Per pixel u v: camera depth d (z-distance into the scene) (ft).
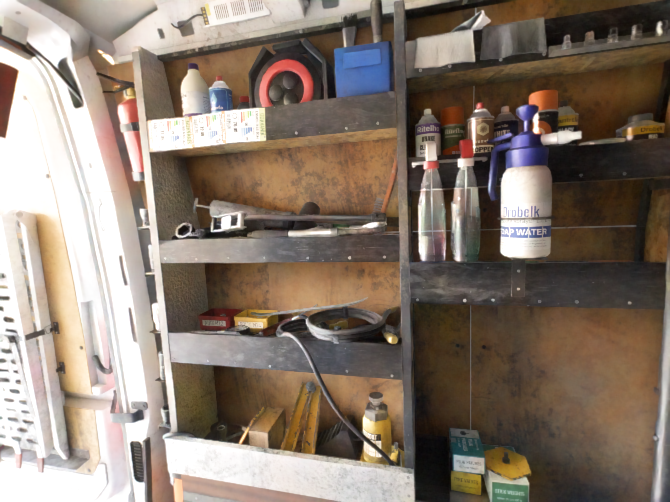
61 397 5.155
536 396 3.749
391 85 3.079
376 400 3.754
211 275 4.567
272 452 3.627
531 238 2.520
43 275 4.871
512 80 3.151
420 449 3.818
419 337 3.986
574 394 3.653
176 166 4.060
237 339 3.654
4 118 1.415
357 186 3.844
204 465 3.839
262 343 3.586
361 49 3.071
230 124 3.376
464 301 3.031
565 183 3.363
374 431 3.724
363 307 4.108
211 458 3.803
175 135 3.541
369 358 3.318
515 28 2.683
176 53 3.722
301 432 4.518
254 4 3.313
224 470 3.779
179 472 3.939
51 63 3.594
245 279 4.450
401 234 3.116
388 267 3.977
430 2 3.140
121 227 4.294
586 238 3.453
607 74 3.021
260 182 4.098
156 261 3.785
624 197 3.285
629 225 3.557
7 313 4.631
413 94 3.423
